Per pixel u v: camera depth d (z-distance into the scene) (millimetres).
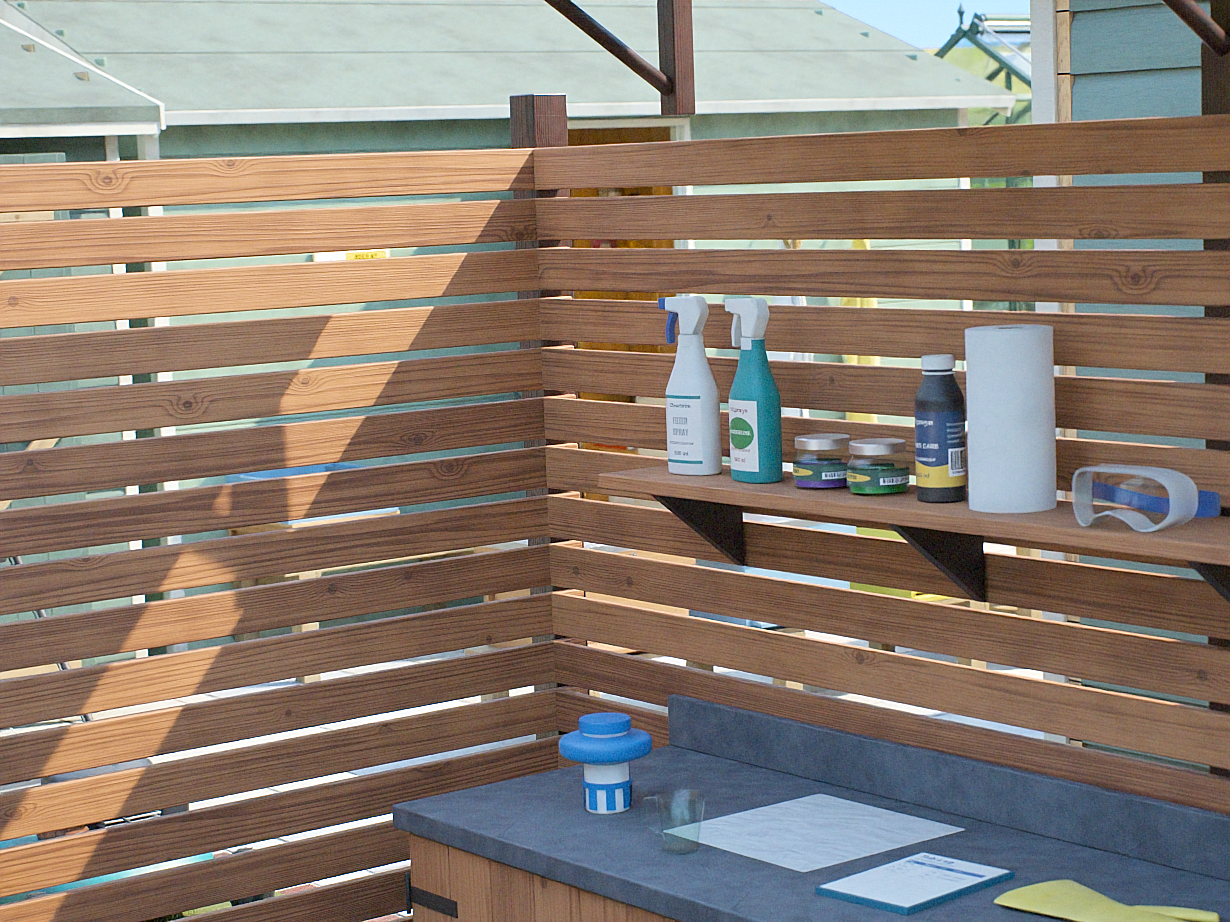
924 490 3377
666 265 3974
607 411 4129
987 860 3322
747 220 3813
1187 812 3225
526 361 4241
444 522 4162
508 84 10337
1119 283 3258
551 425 4253
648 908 3269
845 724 3751
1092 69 4957
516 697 4276
